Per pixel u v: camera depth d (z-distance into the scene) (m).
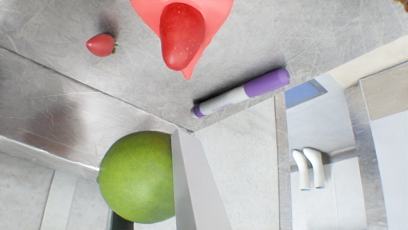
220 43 0.246
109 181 0.151
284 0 0.197
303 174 2.681
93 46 0.227
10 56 0.271
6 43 0.258
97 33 0.244
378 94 1.475
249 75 0.285
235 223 0.512
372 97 1.499
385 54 1.387
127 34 0.243
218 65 0.275
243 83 0.298
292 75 0.278
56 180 0.325
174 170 0.135
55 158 0.280
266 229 0.566
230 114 0.363
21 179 0.298
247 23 0.222
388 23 0.199
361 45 0.227
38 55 0.276
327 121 2.138
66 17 0.226
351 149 2.543
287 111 2.054
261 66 0.270
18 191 0.291
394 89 1.407
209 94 0.324
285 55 0.252
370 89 1.526
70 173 0.334
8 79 0.263
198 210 0.109
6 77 0.262
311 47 0.238
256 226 0.548
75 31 0.242
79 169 0.310
